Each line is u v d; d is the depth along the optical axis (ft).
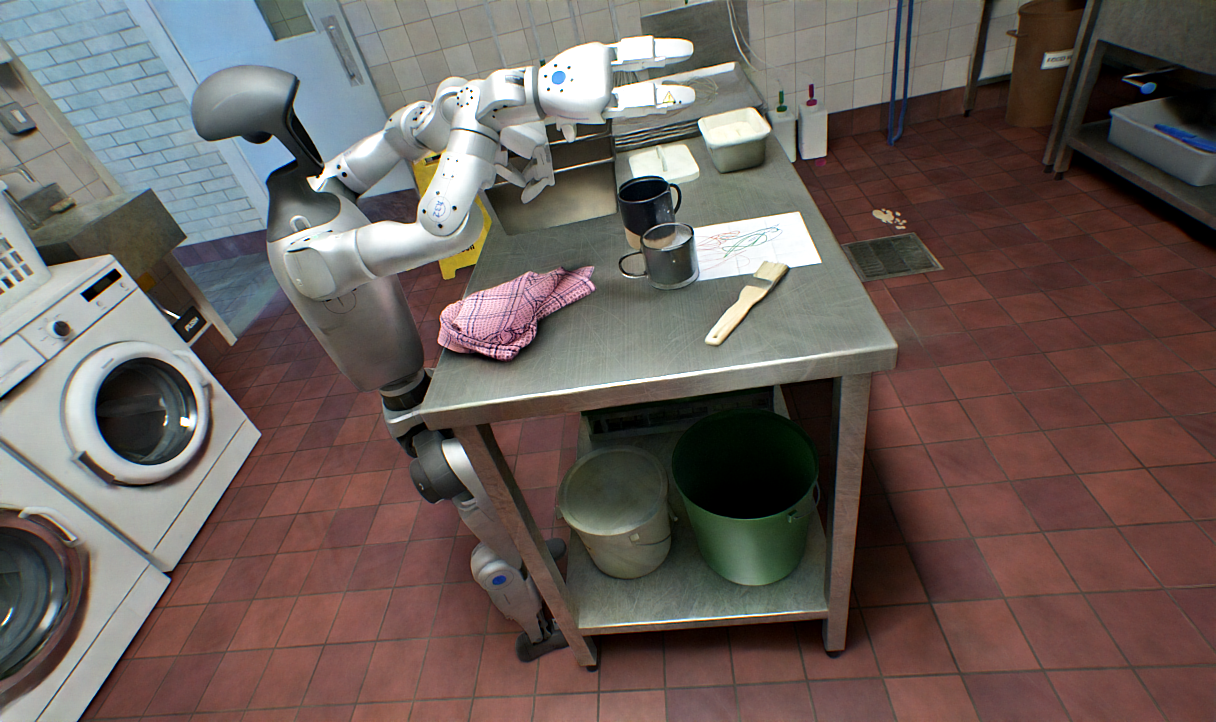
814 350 2.377
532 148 2.653
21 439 4.991
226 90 2.311
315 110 10.245
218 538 6.449
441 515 6.014
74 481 5.343
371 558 5.780
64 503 5.178
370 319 2.835
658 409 5.065
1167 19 6.173
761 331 2.541
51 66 10.700
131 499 5.829
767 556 3.704
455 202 2.273
